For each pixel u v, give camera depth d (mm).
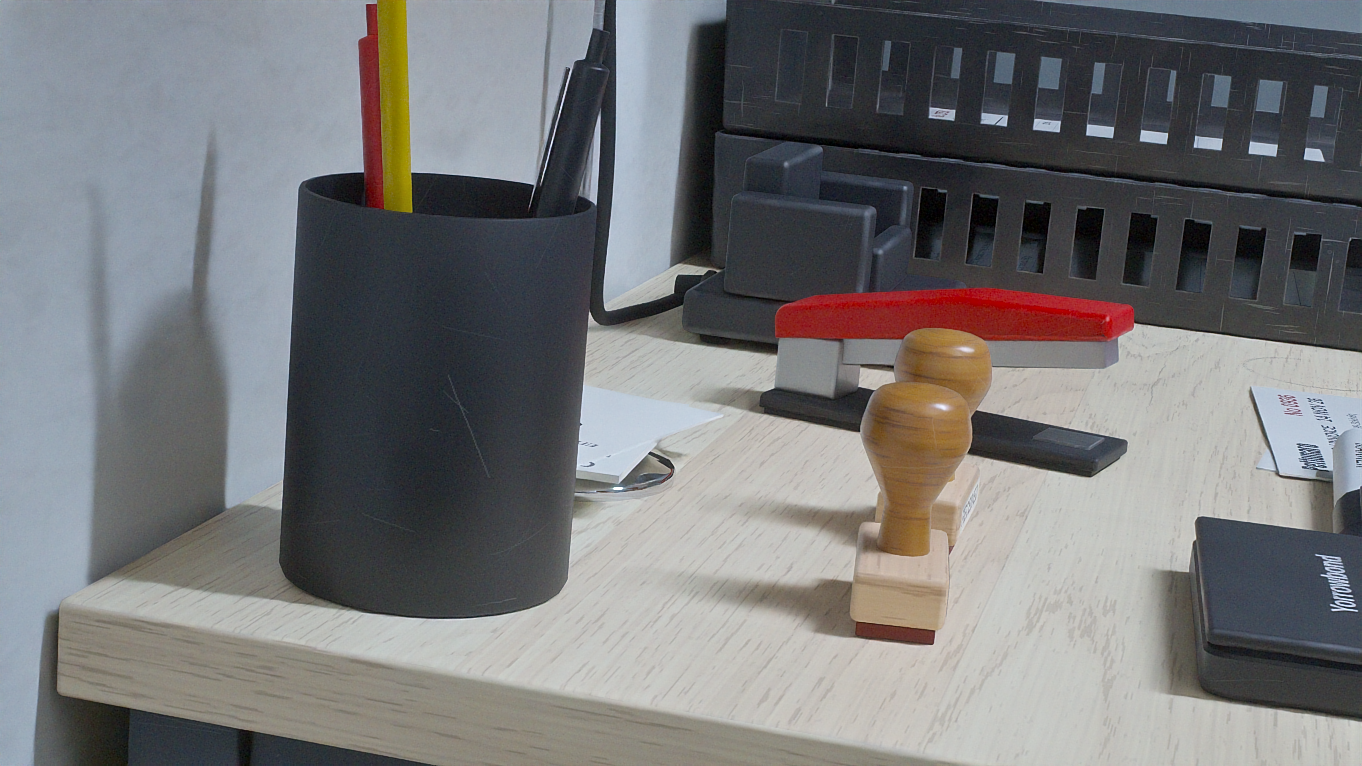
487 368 561
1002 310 779
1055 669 576
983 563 662
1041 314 773
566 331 575
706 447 766
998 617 614
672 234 1115
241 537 625
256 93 640
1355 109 1019
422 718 543
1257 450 833
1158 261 1053
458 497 566
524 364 566
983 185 1065
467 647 554
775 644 576
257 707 554
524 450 572
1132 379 938
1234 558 623
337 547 573
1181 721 547
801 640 581
